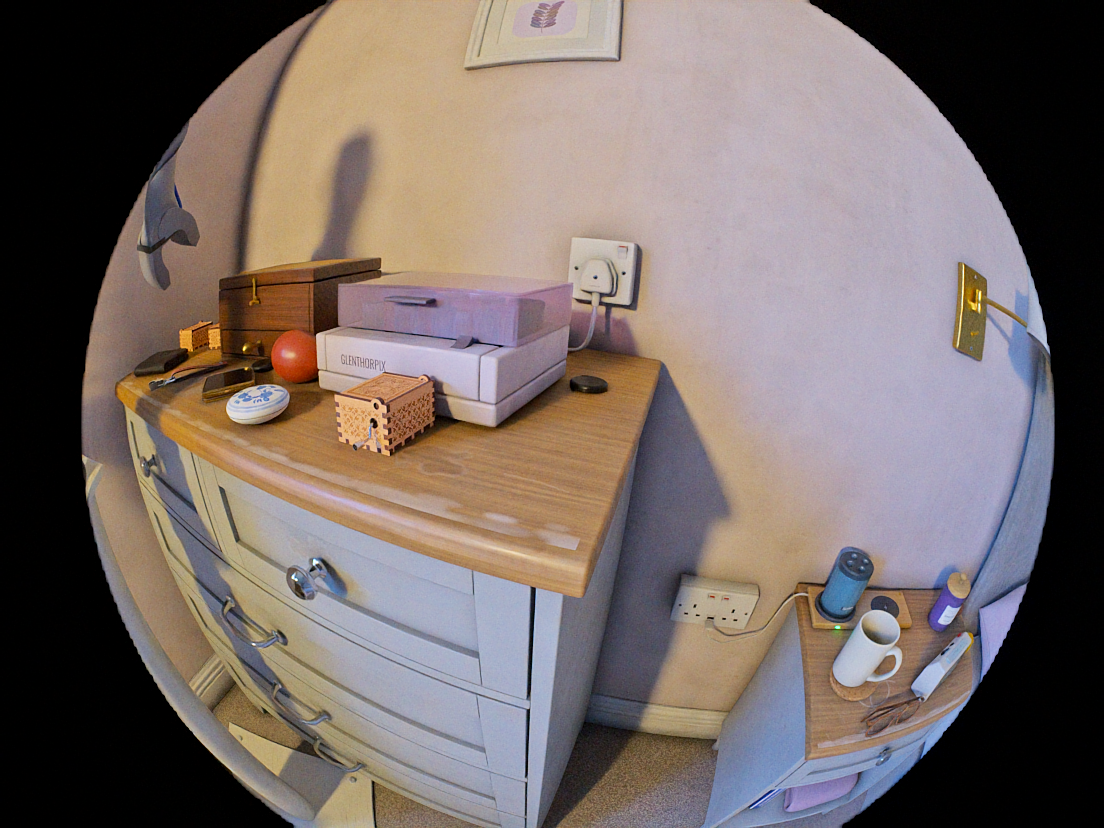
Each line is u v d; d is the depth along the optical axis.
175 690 0.260
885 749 0.372
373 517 0.265
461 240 0.675
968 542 0.596
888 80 0.346
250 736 0.648
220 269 0.753
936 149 0.378
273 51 0.473
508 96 0.568
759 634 0.744
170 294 0.608
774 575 0.737
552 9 0.475
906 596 0.635
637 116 0.541
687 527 0.748
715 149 0.532
